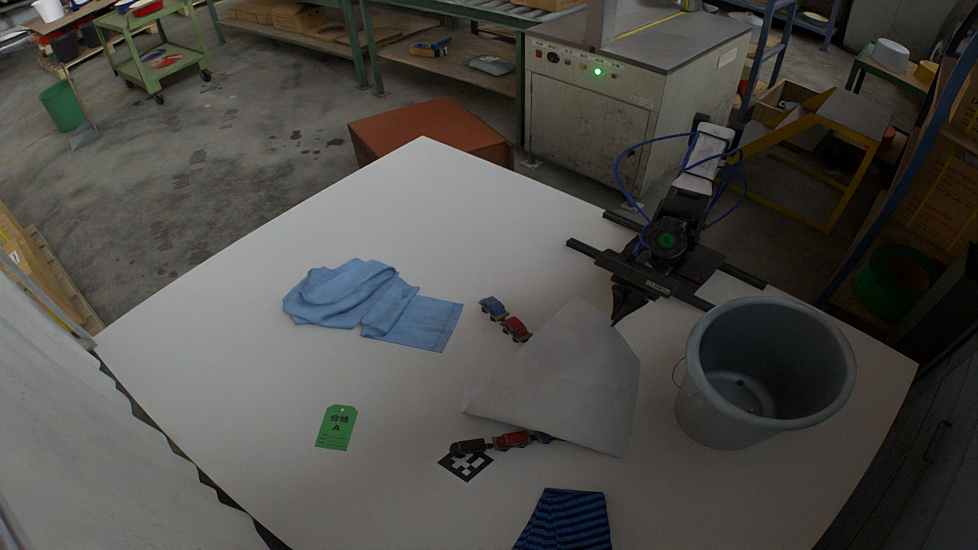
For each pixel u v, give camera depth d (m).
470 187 1.513
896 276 2.022
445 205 1.467
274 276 1.319
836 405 0.756
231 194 2.686
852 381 0.782
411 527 0.908
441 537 0.894
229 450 1.011
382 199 1.492
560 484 0.958
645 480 0.953
